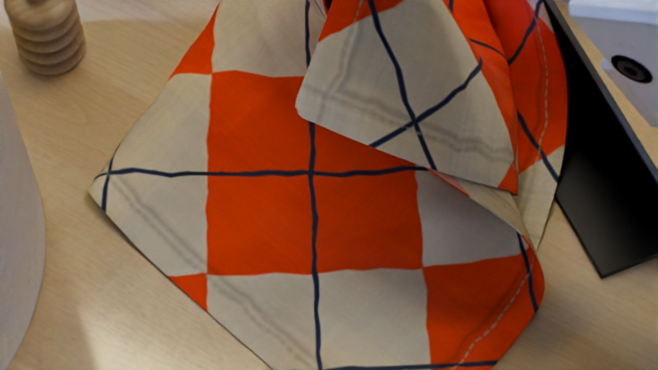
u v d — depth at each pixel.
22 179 0.461
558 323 0.475
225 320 0.477
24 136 0.511
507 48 0.504
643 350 0.470
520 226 0.466
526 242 0.464
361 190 0.495
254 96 0.504
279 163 0.498
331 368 0.468
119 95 0.518
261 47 0.510
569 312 0.476
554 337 0.472
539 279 0.472
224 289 0.482
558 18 0.476
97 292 0.484
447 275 0.482
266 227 0.491
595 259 0.482
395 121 0.447
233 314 0.478
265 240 0.489
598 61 0.520
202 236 0.490
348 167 0.498
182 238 0.489
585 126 0.505
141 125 0.501
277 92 0.506
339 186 0.496
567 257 0.485
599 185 0.494
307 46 0.515
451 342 0.471
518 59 0.502
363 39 0.437
